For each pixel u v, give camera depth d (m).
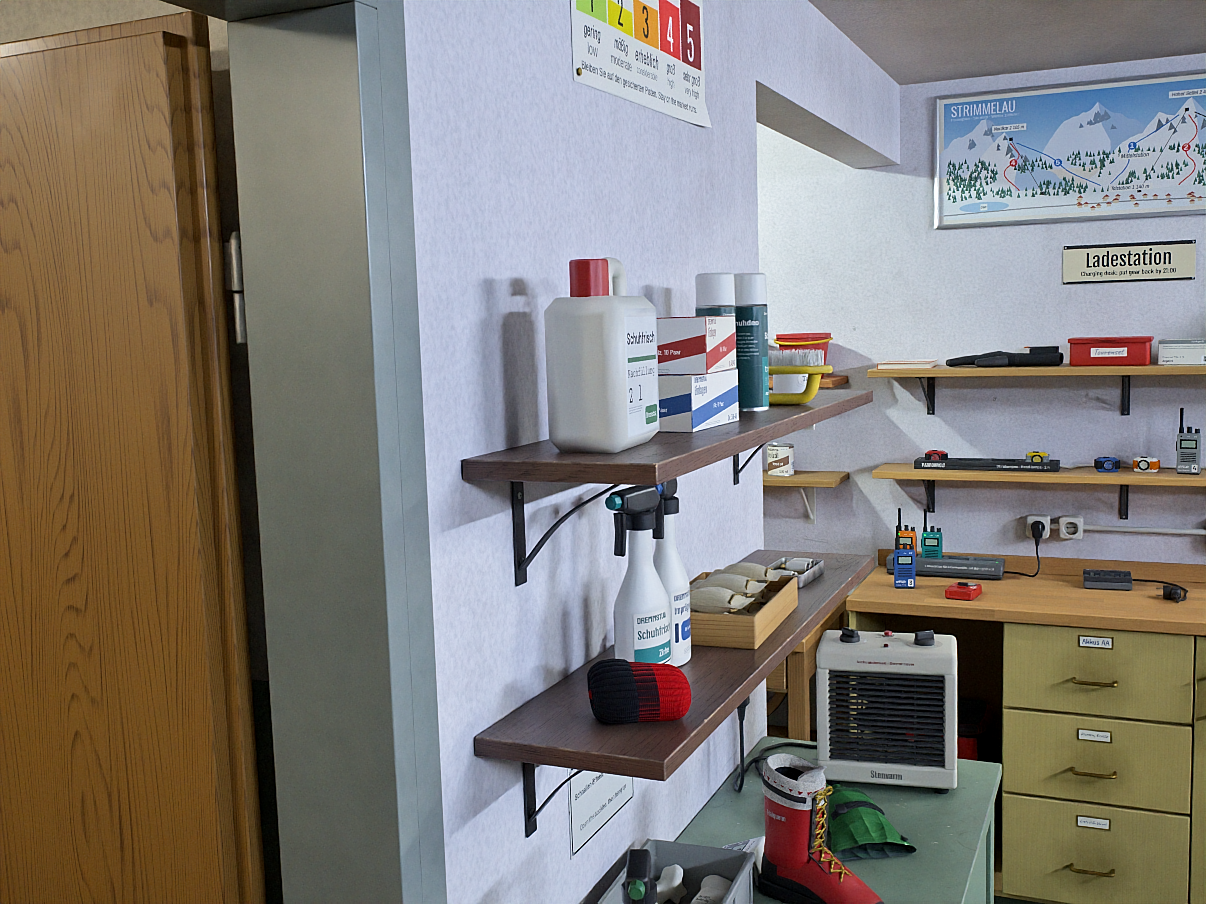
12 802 1.330
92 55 1.161
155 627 1.213
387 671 1.126
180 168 1.147
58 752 1.291
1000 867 3.367
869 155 3.322
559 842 1.476
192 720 1.207
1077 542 3.471
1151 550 3.393
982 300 3.501
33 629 1.285
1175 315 3.301
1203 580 3.330
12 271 1.238
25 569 1.280
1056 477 3.285
